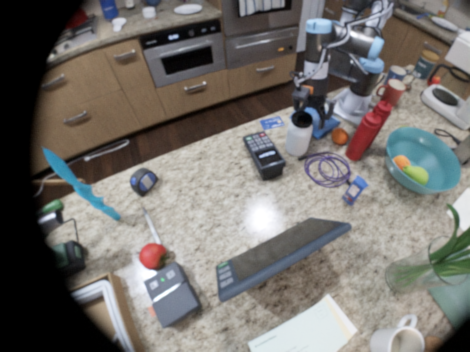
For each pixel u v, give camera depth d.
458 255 0.344
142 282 0.464
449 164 0.662
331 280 0.504
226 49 1.761
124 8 1.549
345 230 0.404
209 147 0.726
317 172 0.695
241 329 0.429
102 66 1.316
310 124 0.625
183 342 0.401
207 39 1.613
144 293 0.451
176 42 1.505
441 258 0.375
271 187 0.649
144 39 1.360
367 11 2.208
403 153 0.748
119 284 0.442
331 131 0.816
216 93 2.021
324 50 0.514
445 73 1.815
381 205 0.638
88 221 0.535
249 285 0.336
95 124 1.554
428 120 0.908
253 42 1.851
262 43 1.847
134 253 0.502
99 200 0.458
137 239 0.524
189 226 0.559
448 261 0.368
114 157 1.745
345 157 0.742
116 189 0.603
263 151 0.661
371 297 0.483
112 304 0.390
